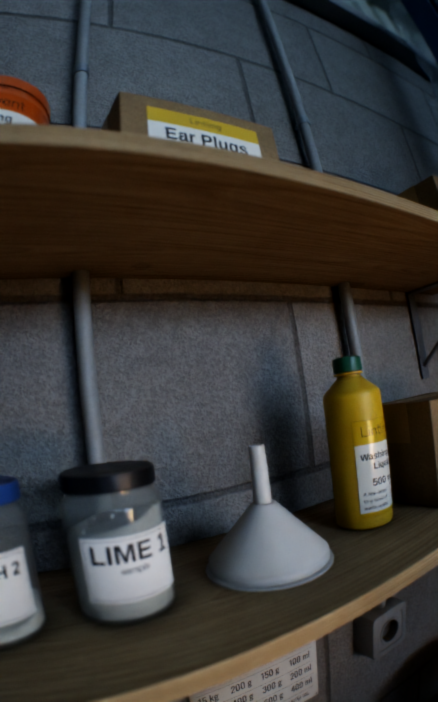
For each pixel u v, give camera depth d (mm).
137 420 452
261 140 373
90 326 418
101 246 371
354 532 393
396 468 465
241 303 542
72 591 320
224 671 199
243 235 390
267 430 525
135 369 462
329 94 752
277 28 734
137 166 251
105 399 441
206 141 338
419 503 429
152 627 251
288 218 360
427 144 920
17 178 236
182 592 309
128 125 303
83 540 264
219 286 532
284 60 662
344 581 284
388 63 951
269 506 348
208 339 510
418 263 533
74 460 413
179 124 327
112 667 200
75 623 259
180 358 489
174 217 334
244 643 219
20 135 203
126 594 258
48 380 416
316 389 574
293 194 314
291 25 764
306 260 484
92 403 403
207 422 490
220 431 495
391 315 684
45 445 402
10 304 411
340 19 848
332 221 374
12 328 408
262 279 544
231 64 635
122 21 548
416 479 435
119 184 269
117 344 458
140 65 545
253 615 255
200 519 463
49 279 435
